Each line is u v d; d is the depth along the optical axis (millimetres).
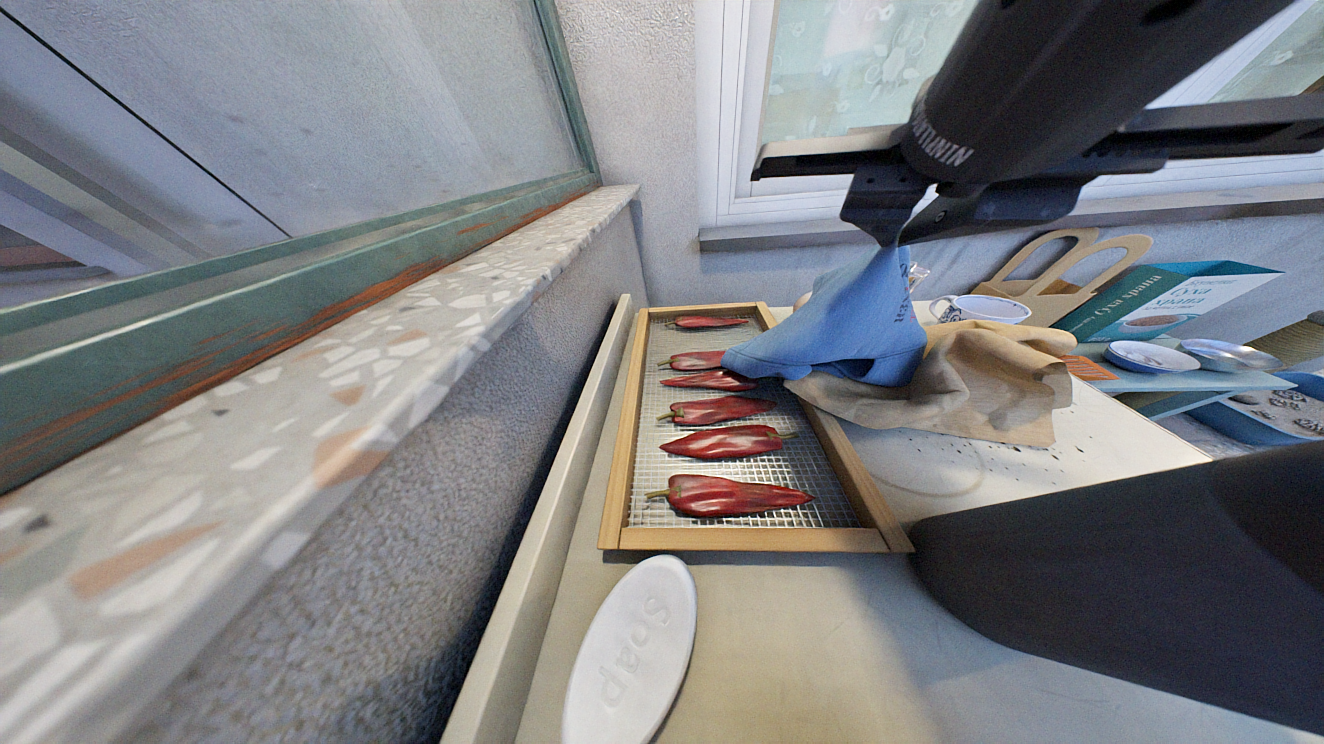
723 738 130
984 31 68
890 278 190
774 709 135
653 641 141
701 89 485
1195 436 882
